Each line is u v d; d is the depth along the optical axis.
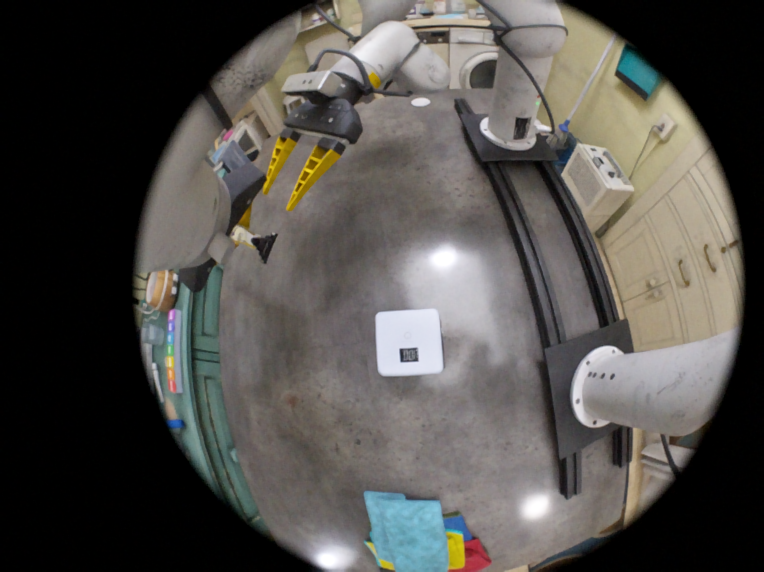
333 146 0.202
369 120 0.502
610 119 0.770
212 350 0.356
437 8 0.759
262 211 0.419
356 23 0.833
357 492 0.251
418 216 0.396
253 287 0.361
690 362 0.097
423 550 0.174
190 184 0.051
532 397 0.303
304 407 0.297
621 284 1.073
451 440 0.286
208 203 0.076
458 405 0.303
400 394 0.309
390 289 0.357
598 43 0.495
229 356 0.317
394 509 0.221
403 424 0.295
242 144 1.320
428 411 0.301
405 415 0.299
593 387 0.235
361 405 0.303
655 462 0.571
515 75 0.255
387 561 0.168
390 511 0.218
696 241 0.491
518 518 0.228
